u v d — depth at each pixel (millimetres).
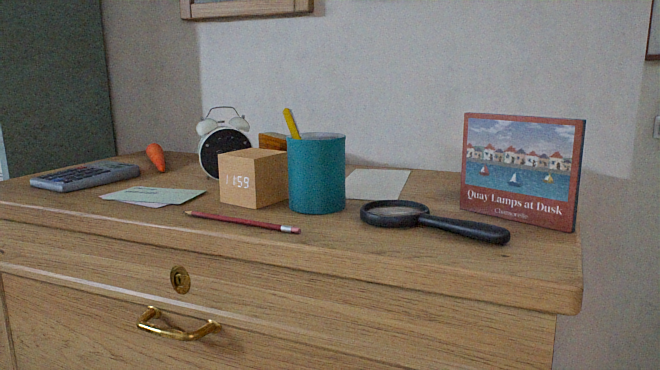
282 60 1022
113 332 730
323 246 545
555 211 581
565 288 444
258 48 1039
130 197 748
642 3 754
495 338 493
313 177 648
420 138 937
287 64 1019
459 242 551
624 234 1956
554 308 451
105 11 1186
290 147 658
